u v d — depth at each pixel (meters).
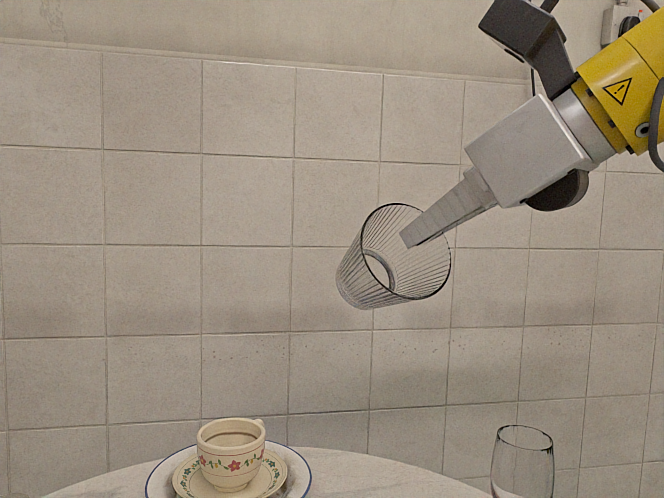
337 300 1.208
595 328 1.357
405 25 1.172
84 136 1.060
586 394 1.375
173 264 1.125
